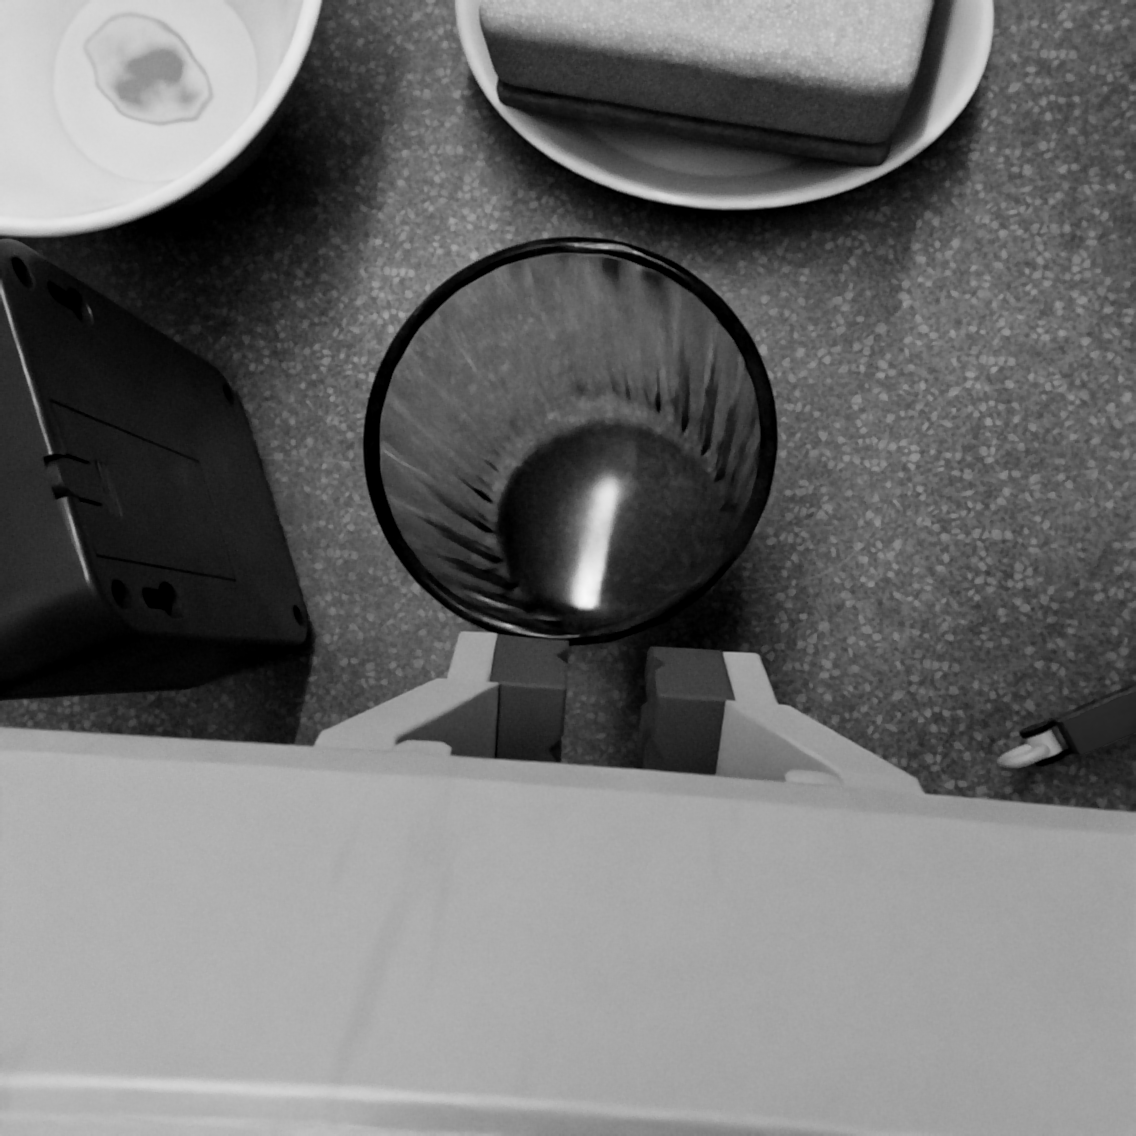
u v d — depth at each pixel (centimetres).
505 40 22.6
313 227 28.1
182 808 8.3
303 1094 6.0
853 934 7.5
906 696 25.6
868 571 25.9
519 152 27.7
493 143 27.8
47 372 18.4
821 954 7.3
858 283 26.6
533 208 27.6
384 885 7.6
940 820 8.9
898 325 26.4
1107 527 25.5
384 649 27.0
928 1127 6.1
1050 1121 6.2
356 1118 6.0
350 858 7.9
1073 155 26.3
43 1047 6.2
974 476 25.9
